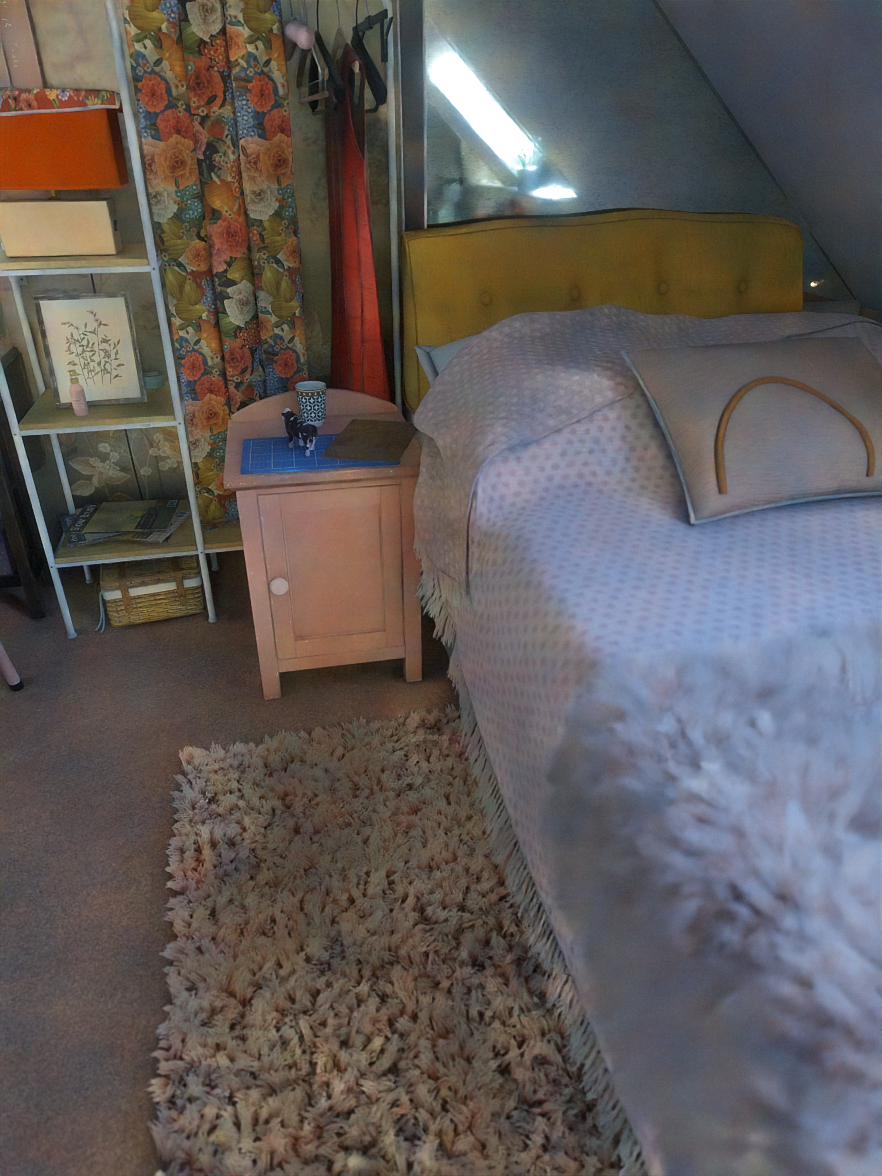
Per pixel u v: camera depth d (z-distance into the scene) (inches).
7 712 79.53
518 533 56.50
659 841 32.53
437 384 71.41
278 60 74.44
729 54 74.87
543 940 51.03
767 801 32.03
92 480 100.20
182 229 79.45
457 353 72.38
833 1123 22.89
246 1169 42.87
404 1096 46.65
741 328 77.97
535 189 82.56
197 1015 50.48
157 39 71.42
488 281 80.17
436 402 70.21
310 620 78.07
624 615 46.33
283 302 83.72
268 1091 46.98
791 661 39.42
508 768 58.70
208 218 78.44
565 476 62.58
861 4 56.93
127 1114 46.65
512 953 54.23
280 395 81.65
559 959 48.82
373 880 60.07
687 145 83.76
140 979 54.17
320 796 67.39
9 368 90.57
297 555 74.35
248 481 68.44
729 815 31.50
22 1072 48.76
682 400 59.56
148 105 73.59
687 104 81.81
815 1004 26.02
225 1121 45.24
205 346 85.83
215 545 89.97
